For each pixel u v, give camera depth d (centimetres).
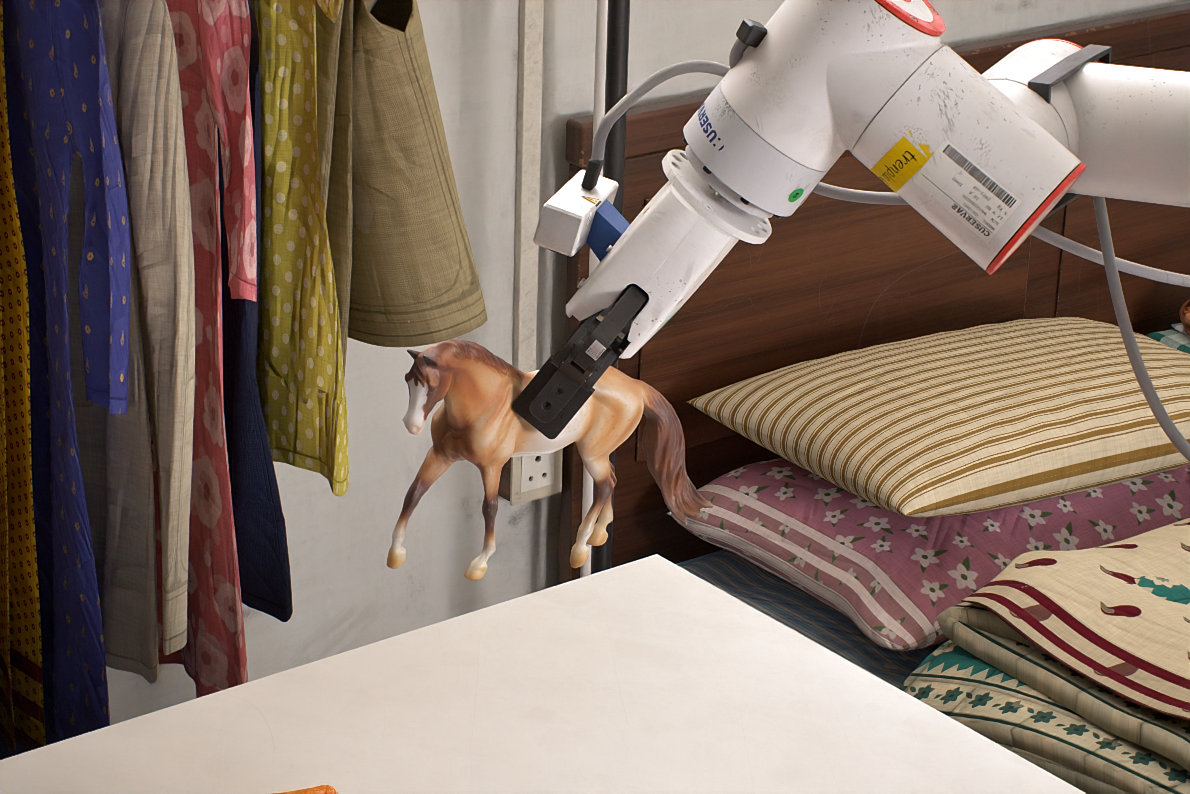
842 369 311.2
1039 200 148.7
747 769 205.2
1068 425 300.0
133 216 223.9
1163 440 305.5
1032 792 203.3
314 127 240.1
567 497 317.7
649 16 308.0
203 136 229.4
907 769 205.9
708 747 208.1
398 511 308.1
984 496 291.6
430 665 219.0
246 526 248.2
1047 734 266.4
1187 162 154.5
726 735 209.9
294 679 216.2
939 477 289.1
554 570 325.6
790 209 156.0
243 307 240.7
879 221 333.1
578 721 211.2
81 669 239.1
